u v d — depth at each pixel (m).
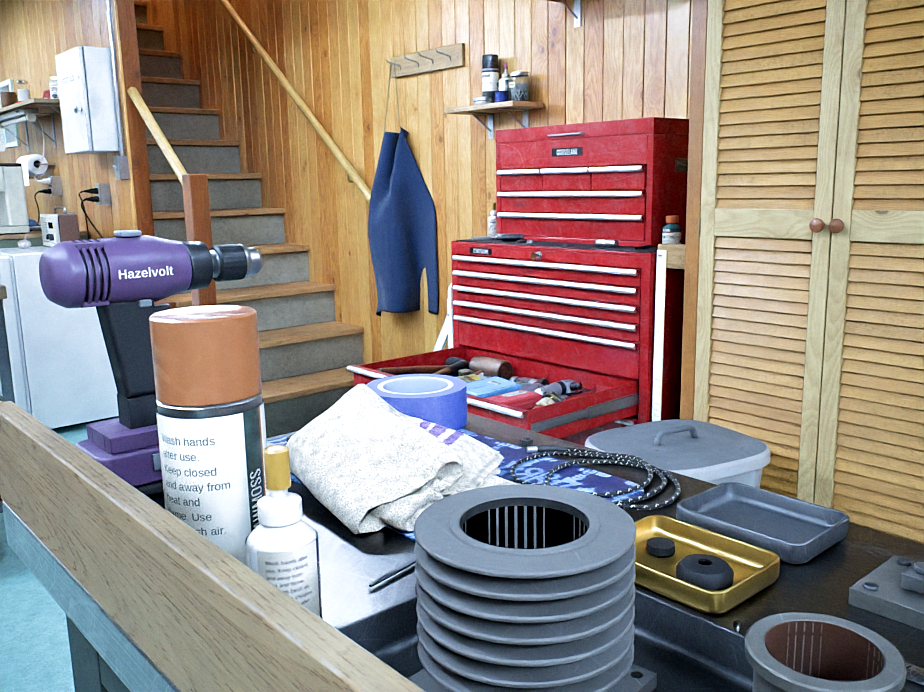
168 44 5.660
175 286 0.769
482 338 2.881
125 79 3.838
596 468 0.818
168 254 0.758
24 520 0.704
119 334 0.747
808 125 1.931
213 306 0.555
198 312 0.534
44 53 4.609
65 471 0.585
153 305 0.765
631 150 2.463
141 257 0.740
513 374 2.822
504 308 2.747
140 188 3.947
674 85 2.771
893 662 0.328
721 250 2.148
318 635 0.354
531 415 2.139
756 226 2.055
